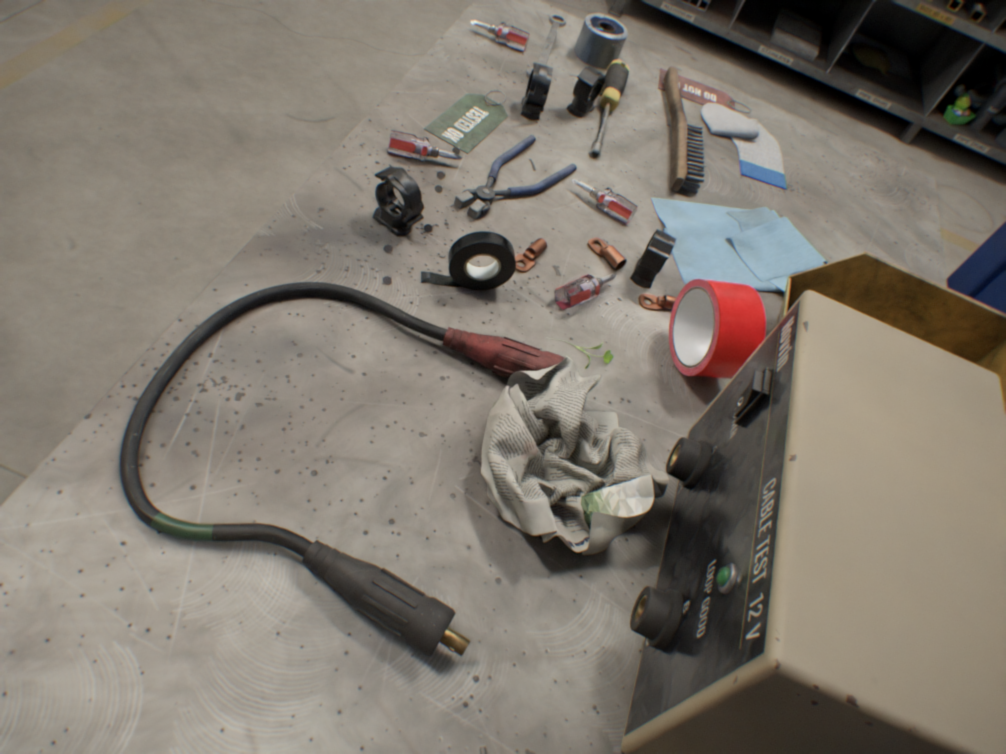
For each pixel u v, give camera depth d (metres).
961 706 0.405
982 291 1.078
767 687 0.408
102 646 0.506
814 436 0.499
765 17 3.374
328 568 0.554
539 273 0.845
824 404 0.520
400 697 0.537
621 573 0.644
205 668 0.514
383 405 0.683
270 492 0.604
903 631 0.424
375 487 0.631
